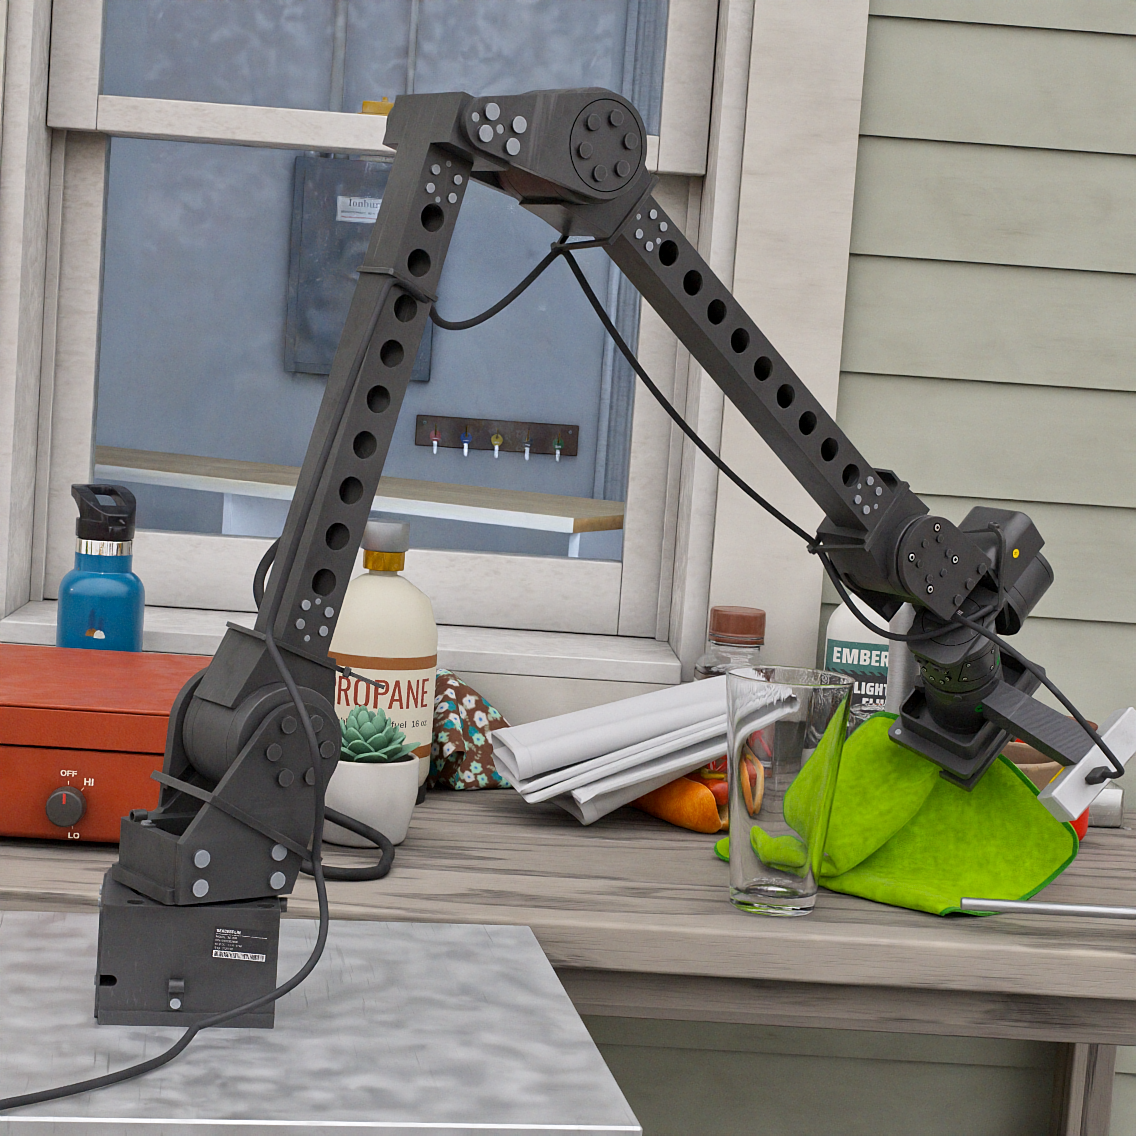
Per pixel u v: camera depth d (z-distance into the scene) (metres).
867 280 2.163
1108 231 2.165
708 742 1.971
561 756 1.949
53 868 1.692
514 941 1.541
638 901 1.716
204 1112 1.175
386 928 1.551
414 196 1.361
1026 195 2.160
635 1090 2.230
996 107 2.150
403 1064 1.272
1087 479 2.187
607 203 1.444
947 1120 2.244
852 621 2.105
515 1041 1.327
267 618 1.332
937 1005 1.696
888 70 2.144
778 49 2.122
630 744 1.967
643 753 1.945
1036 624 2.202
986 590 1.686
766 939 1.652
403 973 1.448
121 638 2.040
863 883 1.771
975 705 1.712
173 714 1.369
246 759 1.311
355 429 1.356
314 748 1.298
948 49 2.145
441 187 1.371
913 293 2.166
